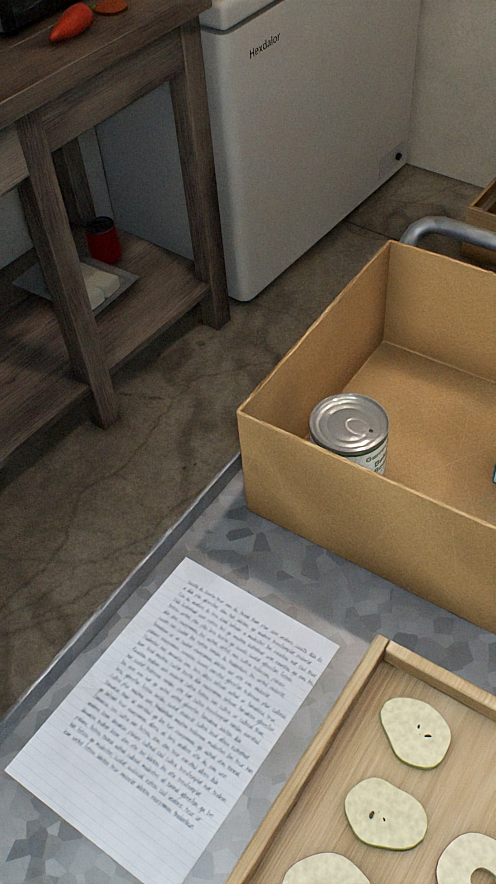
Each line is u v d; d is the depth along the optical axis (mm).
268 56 1935
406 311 953
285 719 709
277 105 2047
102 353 1968
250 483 817
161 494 1969
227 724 709
